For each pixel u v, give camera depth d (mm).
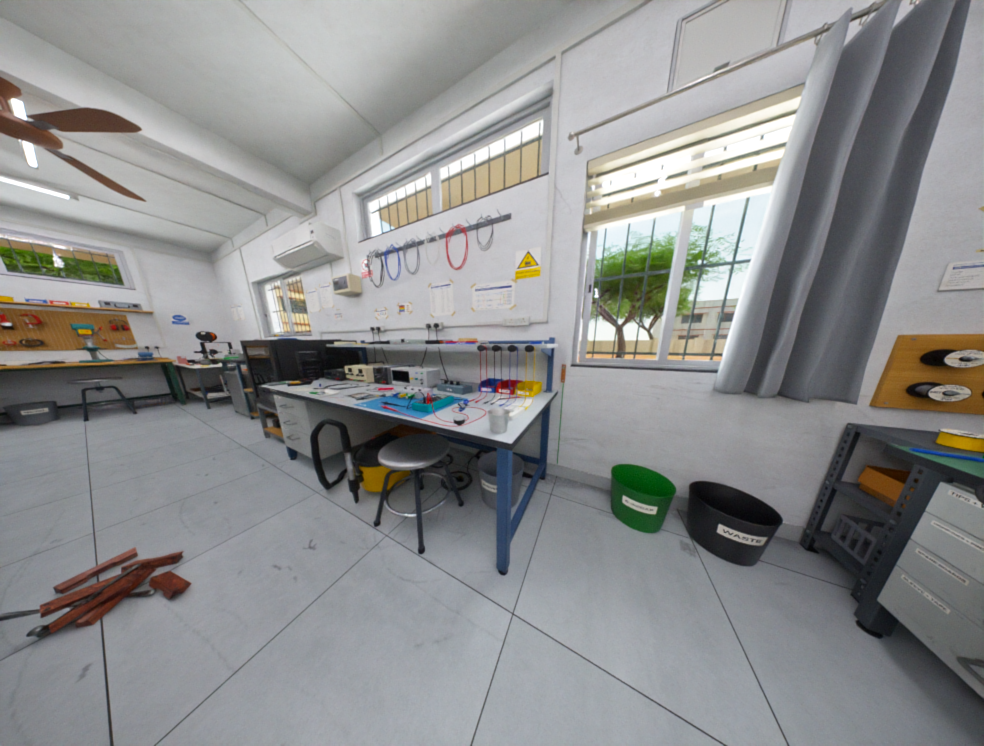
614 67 881
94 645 597
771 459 897
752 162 791
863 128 630
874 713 484
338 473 1386
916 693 512
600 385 1144
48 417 2321
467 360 1510
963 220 615
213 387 3168
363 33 989
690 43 777
